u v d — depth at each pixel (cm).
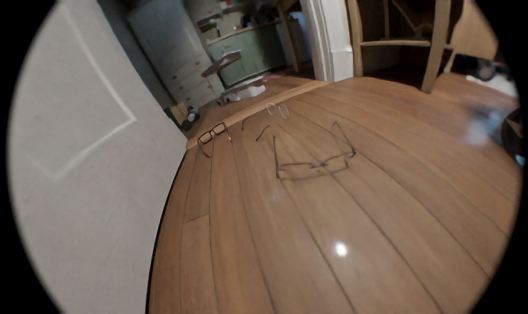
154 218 20.6
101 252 6.4
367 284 6.2
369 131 21.3
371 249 8.6
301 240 12.9
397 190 11.4
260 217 17.3
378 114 23.8
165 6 70.8
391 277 5.4
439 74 26.1
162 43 103.7
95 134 12.3
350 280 7.3
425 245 5.3
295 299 7.8
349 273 7.9
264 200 19.3
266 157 27.2
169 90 150.5
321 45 43.4
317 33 39.4
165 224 21.6
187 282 11.2
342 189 15.7
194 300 9.0
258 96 75.1
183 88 158.5
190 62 138.9
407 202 9.6
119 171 16.2
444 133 11.0
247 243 14.7
